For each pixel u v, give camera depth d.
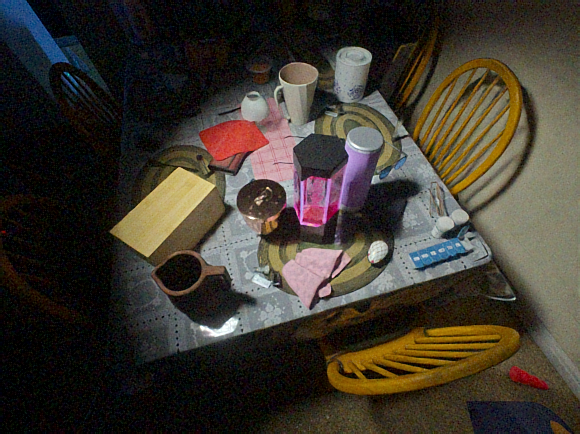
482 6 1.176
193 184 0.810
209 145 1.073
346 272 0.799
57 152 2.123
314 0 1.453
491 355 0.516
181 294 0.600
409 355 0.862
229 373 1.346
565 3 0.919
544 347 1.358
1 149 2.164
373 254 0.780
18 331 1.461
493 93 1.241
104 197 1.895
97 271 0.908
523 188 1.239
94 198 1.892
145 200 0.783
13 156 2.123
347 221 0.887
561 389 1.292
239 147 1.015
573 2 0.900
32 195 0.859
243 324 0.732
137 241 0.716
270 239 0.858
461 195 1.598
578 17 0.899
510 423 1.002
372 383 0.563
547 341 1.337
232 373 1.346
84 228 0.971
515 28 1.081
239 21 1.497
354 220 0.889
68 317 0.744
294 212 0.820
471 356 0.531
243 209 0.735
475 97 1.331
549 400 1.270
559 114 1.027
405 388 0.519
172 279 0.691
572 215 1.084
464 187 1.199
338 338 0.970
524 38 1.062
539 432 0.923
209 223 0.864
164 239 0.717
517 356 1.365
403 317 1.002
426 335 0.991
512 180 1.277
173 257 0.646
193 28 1.475
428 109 1.345
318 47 1.421
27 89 1.980
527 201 1.239
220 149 1.008
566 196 1.085
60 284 0.792
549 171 1.116
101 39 1.854
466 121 1.173
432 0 1.303
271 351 1.393
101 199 1.886
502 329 0.665
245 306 0.757
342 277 0.791
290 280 0.775
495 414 1.080
